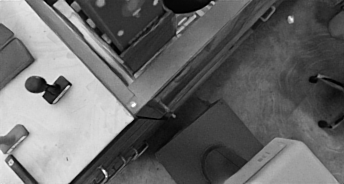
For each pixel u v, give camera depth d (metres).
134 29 0.216
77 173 0.269
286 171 0.254
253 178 0.265
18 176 0.265
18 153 0.278
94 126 0.282
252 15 0.725
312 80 1.148
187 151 0.839
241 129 0.851
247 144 0.836
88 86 0.296
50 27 0.330
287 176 0.253
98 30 0.230
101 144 0.277
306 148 0.261
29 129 0.285
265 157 0.290
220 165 0.584
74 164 0.272
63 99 0.293
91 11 0.151
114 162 0.580
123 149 0.509
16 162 0.270
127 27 0.202
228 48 0.724
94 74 0.308
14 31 0.322
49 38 0.317
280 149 0.279
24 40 0.318
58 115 0.288
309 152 0.259
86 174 0.349
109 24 0.178
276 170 0.255
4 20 0.328
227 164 0.550
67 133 0.282
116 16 0.175
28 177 0.265
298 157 0.257
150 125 0.590
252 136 0.843
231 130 0.852
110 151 0.367
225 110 0.871
